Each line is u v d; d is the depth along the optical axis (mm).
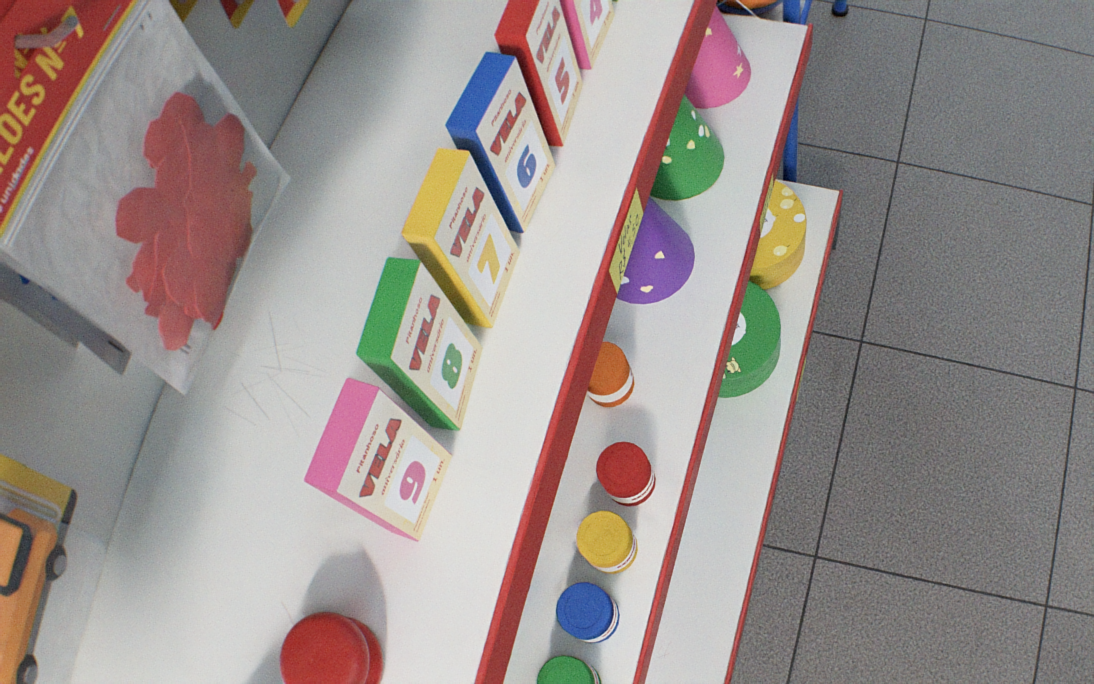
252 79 562
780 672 1264
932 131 1535
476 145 481
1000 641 1270
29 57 251
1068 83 1568
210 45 507
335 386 542
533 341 548
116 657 490
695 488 1213
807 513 1333
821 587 1299
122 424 513
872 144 1527
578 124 597
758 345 1201
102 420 493
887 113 1548
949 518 1326
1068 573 1297
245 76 553
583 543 795
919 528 1323
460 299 517
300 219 582
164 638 494
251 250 575
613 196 579
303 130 606
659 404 886
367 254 571
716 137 970
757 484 1213
